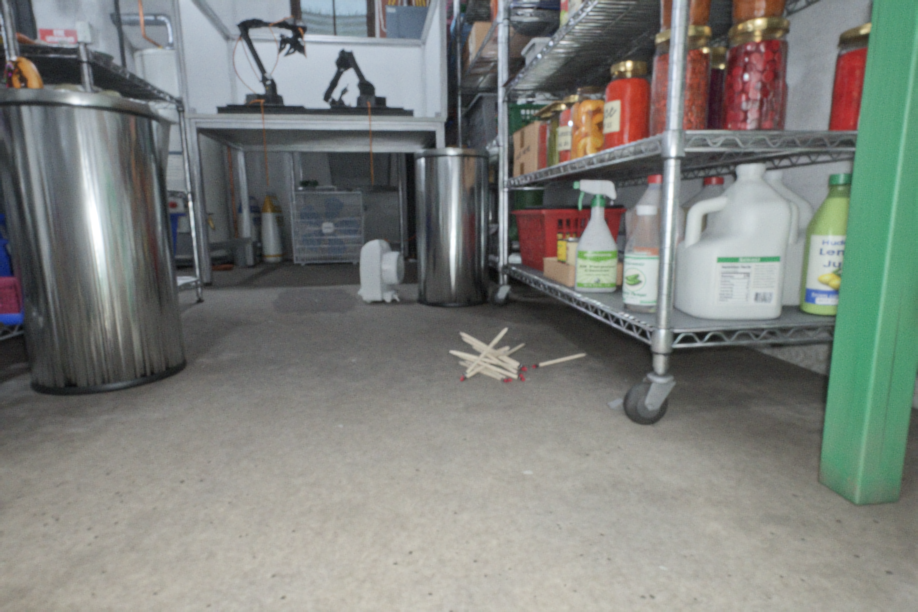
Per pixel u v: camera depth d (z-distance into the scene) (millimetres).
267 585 519
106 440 864
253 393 1082
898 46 570
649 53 1504
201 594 508
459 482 711
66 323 1061
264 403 1023
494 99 2524
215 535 601
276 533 603
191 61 2780
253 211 4084
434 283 2049
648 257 959
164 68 3501
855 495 642
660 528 602
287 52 2999
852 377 640
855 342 634
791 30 1212
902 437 633
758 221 877
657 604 487
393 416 947
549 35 2199
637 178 1850
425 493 684
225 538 596
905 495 666
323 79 3657
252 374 1212
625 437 846
